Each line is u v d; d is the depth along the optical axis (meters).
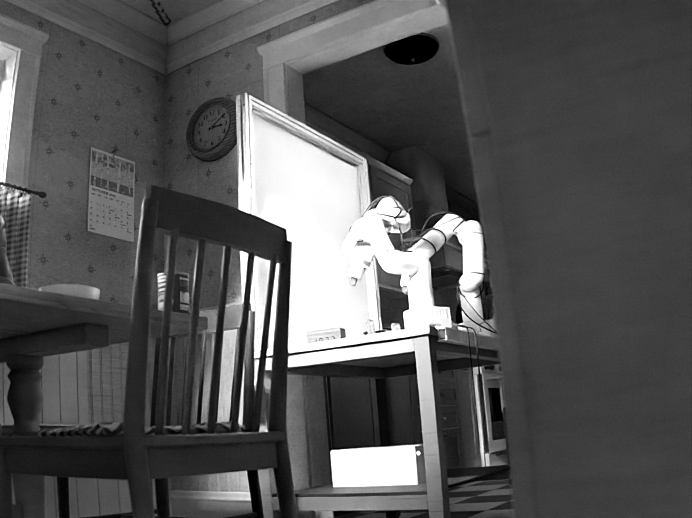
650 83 0.501
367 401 3.650
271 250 1.392
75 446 1.124
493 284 0.547
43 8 3.052
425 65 4.398
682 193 0.476
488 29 0.587
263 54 3.355
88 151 3.189
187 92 3.626
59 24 3.146
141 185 3.446
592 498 0.469
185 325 1.657
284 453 1.355
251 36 3.450
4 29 2.842
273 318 2.667
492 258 0.552
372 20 3.040
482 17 0.592
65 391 2.788
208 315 2.293
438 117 5.182
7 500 1.231
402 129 5.362
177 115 3.631
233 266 3.220
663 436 0.451
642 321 0.476
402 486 2.289
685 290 0.463
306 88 4.615
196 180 3.456
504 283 0.543
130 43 3.559
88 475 1.110
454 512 3.150
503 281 0.543
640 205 0.492
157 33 3.712
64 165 3.051
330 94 4.723
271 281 1.387
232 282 3.206
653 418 0.458
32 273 2.796
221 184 3.359
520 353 0.525
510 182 0.552
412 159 5.650
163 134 3.653
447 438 4.361
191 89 3.614
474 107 0.584
